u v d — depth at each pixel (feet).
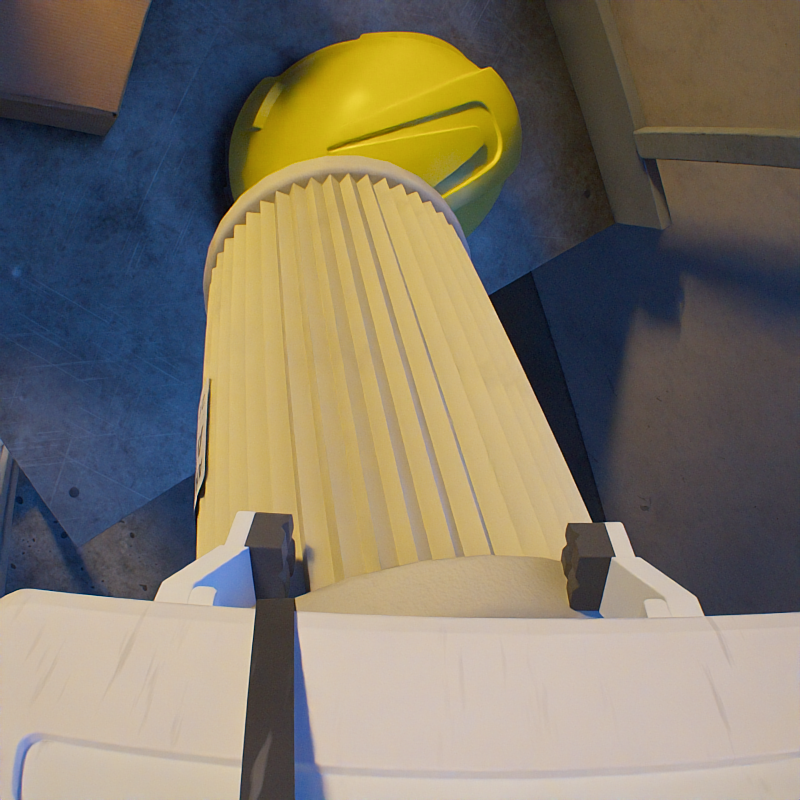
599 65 2.177
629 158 2.338
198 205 1.959
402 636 0.444
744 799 0.341
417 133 1.613
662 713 0.389
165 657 0.418
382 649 0.434
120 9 1.289
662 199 2.365
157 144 1.847
